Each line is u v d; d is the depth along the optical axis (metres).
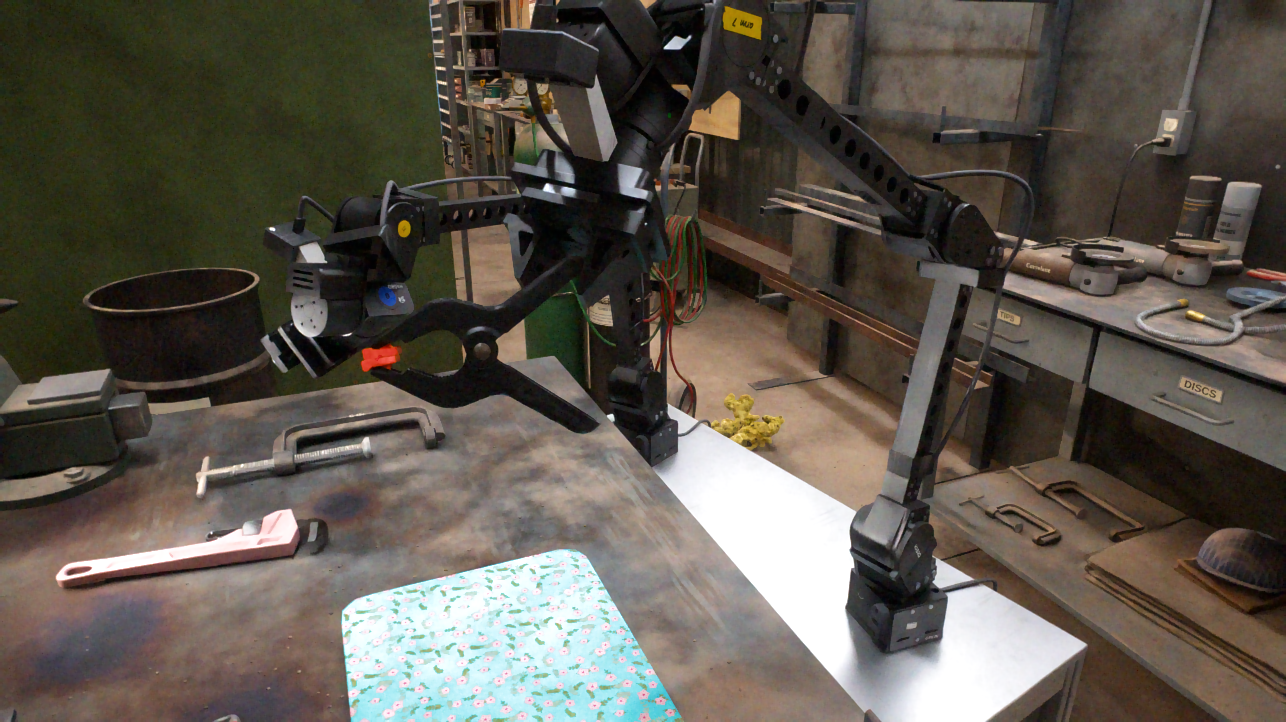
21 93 2.457
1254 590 1.752
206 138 2.679
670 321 2.741
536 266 0.545
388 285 0.884
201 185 2.721
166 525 0.968
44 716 0.693
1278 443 1.370
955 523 2.147
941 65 2.797
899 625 1.019
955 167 2.808
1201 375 1.475
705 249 5.200
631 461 1.111
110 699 0.710
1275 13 1.836
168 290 2.651
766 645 0.770
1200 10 1.984
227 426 1.219
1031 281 1.864
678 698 0.708
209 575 0.876
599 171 0.525
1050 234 2.486
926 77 2.872
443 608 0.820
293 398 1.315
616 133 0.541
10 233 2.562
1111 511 2.163
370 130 2.864
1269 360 1.397
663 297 2.754
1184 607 1.725
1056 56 2.340
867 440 3.075
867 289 3.364
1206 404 1.474
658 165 0.562
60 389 1.037
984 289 1.935
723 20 0.547
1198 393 1.483
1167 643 1.715
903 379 2.608
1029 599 2.193
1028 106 2.491
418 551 0.916
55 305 2.678
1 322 2.638
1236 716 1.529
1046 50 2.340
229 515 0.988
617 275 0.520
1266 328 1.494
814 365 3.793
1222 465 2.101
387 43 2.791
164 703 0.706
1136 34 2.142
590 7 0.507
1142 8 2.117
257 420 1.238
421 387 0.512
